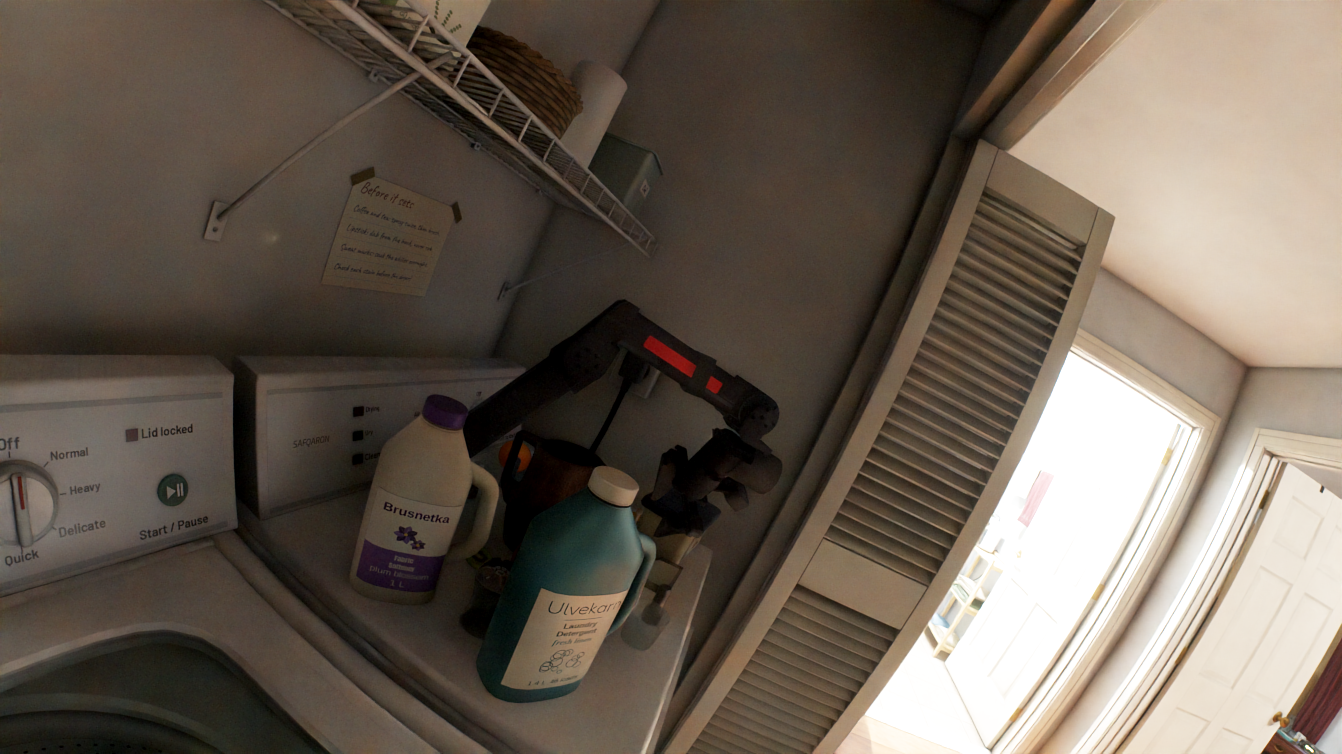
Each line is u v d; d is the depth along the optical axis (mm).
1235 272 1169
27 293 282
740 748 1042
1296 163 683
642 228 1030
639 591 531
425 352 1002
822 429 1071
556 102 634
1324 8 390
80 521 271
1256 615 1314
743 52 1115
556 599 418
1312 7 407
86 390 279
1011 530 3158
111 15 255
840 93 1070
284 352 650
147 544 334
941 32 1007
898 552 953
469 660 466
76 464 271
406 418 740
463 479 489
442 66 465
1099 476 2257
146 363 352
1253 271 1096
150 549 337
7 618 189
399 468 449
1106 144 1118
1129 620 1744
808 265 1102
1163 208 1182
